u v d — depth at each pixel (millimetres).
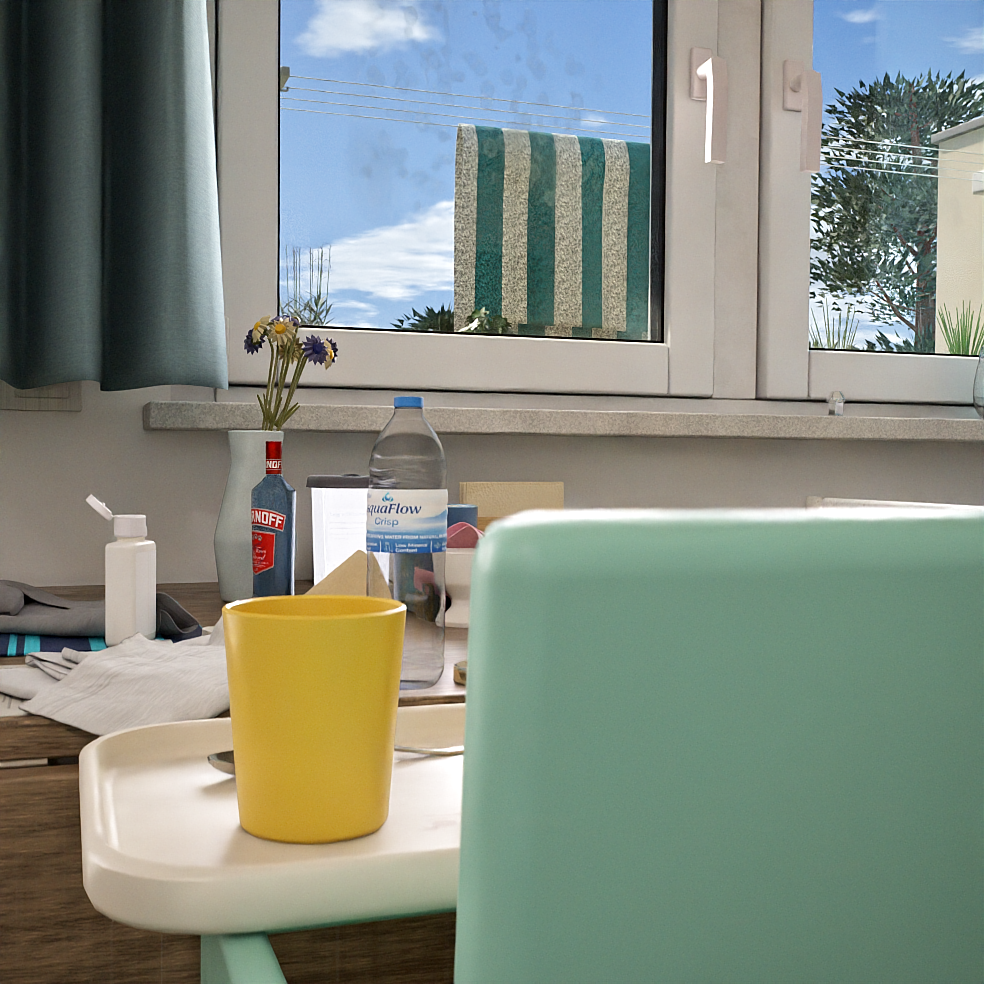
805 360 1653
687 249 1588
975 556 163
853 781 161
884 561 158
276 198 1411
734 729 153
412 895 403
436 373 1478
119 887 390
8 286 1123
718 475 1576
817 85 1584
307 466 1396
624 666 147
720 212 1623
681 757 151
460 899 153
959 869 169
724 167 1623
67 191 1079
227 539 1142
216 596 1212
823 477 1630
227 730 606
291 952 663
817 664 156
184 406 1242
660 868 152
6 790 612
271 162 1405
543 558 143
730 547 151
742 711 153
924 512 167
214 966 409
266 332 1161
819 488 1628
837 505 1366
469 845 150
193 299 1108
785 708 156
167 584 1322
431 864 405
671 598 148
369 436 1420
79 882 625
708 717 152
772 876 158
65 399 1298
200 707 650
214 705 655
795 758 157
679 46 1576
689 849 154
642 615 147
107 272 1255
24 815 615
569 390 1540
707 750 152
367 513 733
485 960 149
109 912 394
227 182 1389
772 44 1625
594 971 151
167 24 1084
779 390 1640
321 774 458
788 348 1643
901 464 1671
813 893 161
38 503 1300
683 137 1582
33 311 1194
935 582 161
